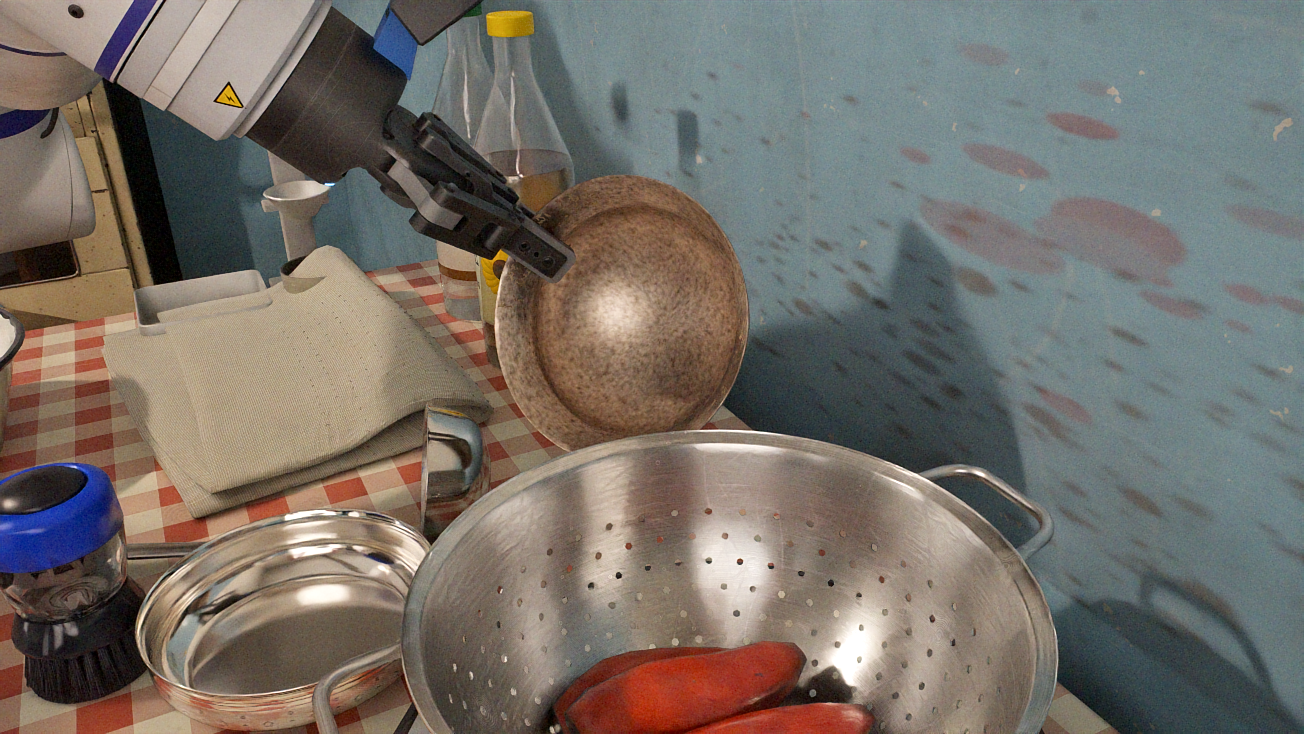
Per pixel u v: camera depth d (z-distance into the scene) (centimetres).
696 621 49.5
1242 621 46.5
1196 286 44.9
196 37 43.0
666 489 49.3
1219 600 47.3
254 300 91.3
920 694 43.6
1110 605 53.4
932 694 43.0
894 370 65.5
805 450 48.1
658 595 49.6
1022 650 37.4
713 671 43.3
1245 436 44.3
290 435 70.9
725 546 50.0
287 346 83.9
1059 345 52.7
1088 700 56.4
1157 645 51.2
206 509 65.7
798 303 73.9
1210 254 43.9
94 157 188.1
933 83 56.7
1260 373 43.1
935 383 62.2
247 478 66.9
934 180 58.3
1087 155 48.5
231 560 58.1
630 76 90.4
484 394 80.7
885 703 44.7
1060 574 56.2
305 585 58.9
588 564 48.4
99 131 188.3
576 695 44.2
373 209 210.3
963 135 55.5
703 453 49.0
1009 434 57.4
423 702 33.8
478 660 42.5
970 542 42.4
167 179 215.5
